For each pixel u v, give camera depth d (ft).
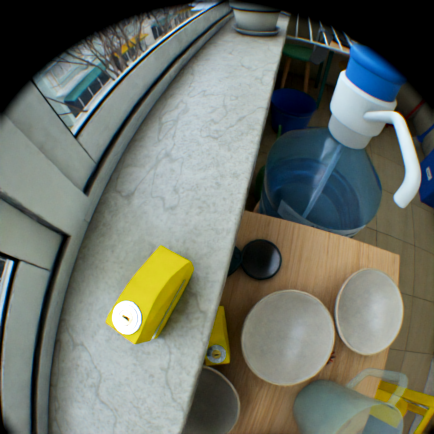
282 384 0.919
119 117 0.815
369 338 1.030
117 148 0.848
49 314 0.690
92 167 0.785
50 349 0.704
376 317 1.076
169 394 0.671
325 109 4.723
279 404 1.070
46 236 0.651
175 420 0.648
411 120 4.602
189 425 0.994
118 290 0.761
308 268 1.223
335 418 1.015
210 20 1.082
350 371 1.073
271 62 1.027
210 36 1.162
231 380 1.122
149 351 0.707
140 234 0.801
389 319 1.009
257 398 1.088
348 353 1.099
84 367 0.706
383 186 4.113
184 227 0.793
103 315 0.745
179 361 0.695
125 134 0.862
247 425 1.055
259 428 1.045
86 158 0.731
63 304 0.765
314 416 1.033
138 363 0.700
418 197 4.002
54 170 0.564
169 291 0.624
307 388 1.077
